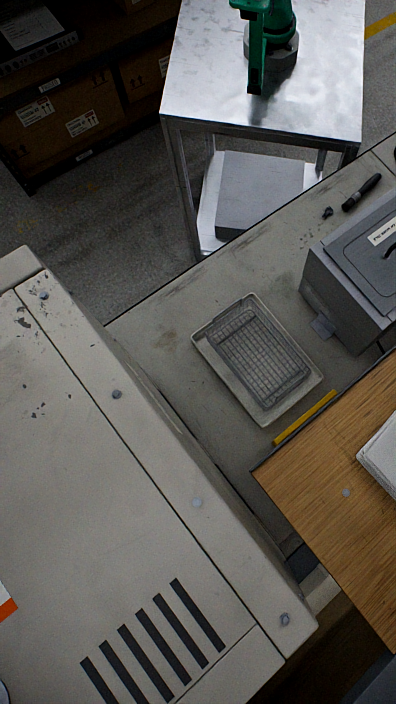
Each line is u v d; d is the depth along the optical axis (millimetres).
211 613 410
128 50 1836
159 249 2085
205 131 1242
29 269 486
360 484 558
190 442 630
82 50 1748
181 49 1257
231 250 1136
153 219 2126
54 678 380
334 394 984
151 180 2185
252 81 1123
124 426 448
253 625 411
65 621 393
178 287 1090
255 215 1911
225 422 1011
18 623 388
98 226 2080
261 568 426
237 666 400
